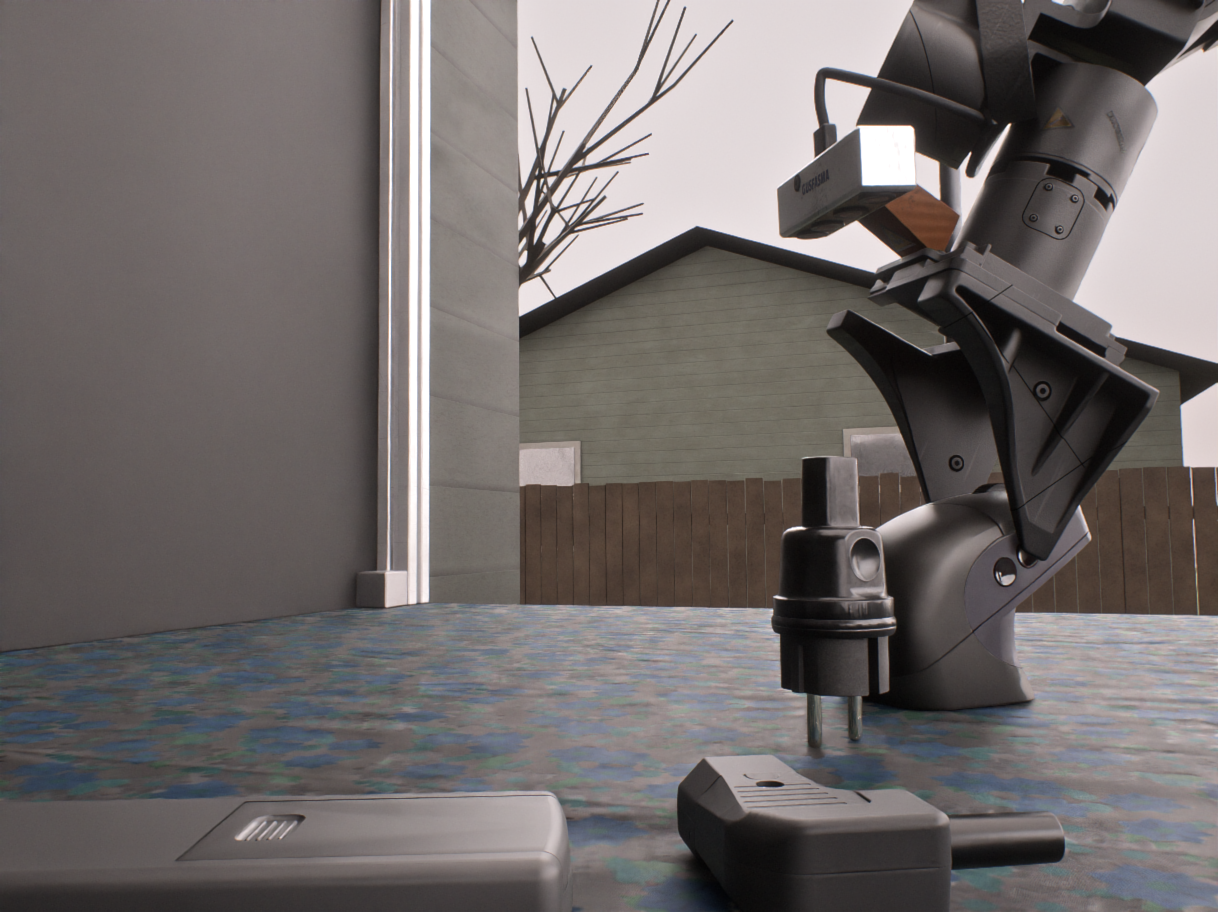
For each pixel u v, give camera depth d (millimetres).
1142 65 435
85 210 708
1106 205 431
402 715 401
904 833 177
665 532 7947
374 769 309
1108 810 256
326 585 957
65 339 688
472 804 180
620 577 8056
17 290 655
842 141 399
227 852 154
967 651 400
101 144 723
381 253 1061
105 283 722
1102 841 231
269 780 296
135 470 742
